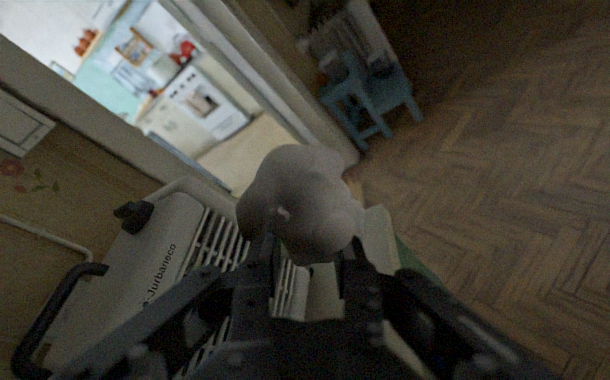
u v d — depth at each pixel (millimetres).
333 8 1886
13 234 369
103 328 207
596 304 770
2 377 316
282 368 77
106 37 3199
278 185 120
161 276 240
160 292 236
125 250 274
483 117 1327
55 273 387
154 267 237
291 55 1499
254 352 72
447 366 92
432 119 1523
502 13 1635
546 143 1084
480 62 1532
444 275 1053
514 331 844
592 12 1270
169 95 3017
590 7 1291
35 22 3121
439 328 94
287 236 127
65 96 479
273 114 1504
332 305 366
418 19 2191
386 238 370
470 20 1784
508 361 77
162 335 92
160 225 256
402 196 1369
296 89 1369
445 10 2024
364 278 112
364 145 1714
